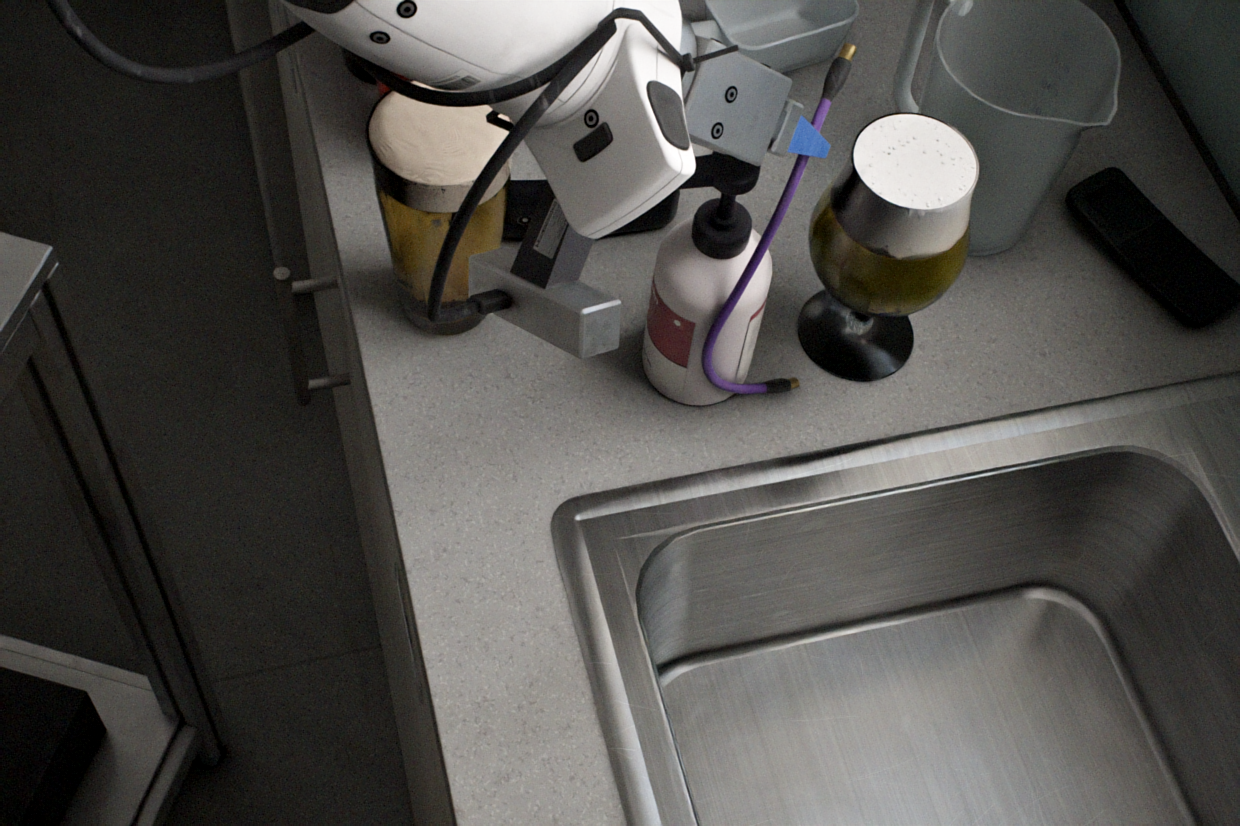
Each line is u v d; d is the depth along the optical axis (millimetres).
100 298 2122
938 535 1060
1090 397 1048
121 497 1295
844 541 1032
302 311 2137
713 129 762
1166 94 1221
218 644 1881
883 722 1100
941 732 1100
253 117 1812
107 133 2268
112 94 2306
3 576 1906
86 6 2390
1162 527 1062
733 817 1057
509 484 979
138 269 2151
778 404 1026
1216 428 1040
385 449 985
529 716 902
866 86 1179
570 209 718
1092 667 1135
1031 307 1083
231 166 2256
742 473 992
